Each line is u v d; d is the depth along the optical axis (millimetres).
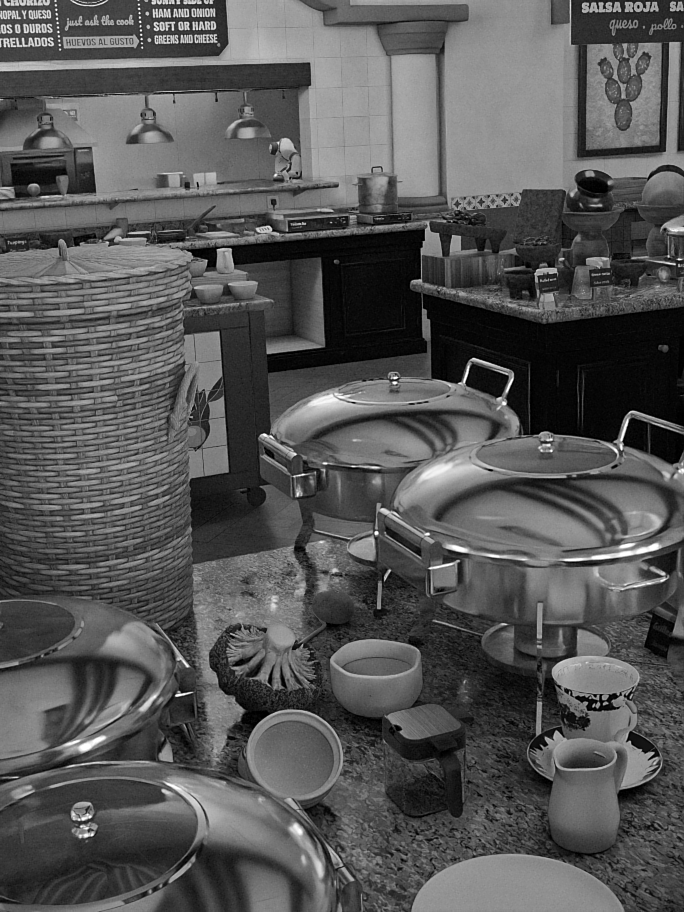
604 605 1540
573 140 9505
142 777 1131
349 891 1074
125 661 1428
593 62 9392
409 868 1310
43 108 7981
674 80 9745
